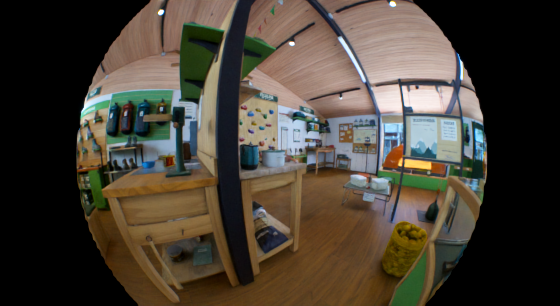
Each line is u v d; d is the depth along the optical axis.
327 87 3.184
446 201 0.263
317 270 0.799
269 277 0.747
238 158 0.593
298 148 4.260
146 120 0.417
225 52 0.470
